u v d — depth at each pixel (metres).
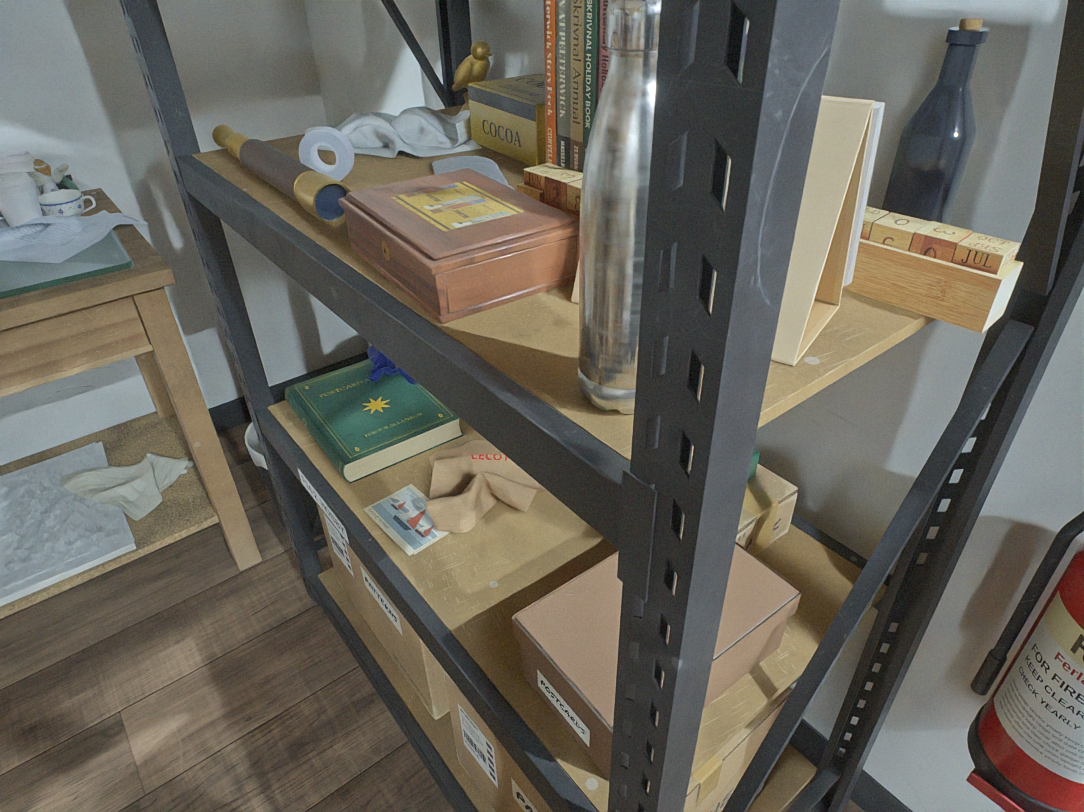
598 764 0.793
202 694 1.549
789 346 0.554
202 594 1.782
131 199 1.898
